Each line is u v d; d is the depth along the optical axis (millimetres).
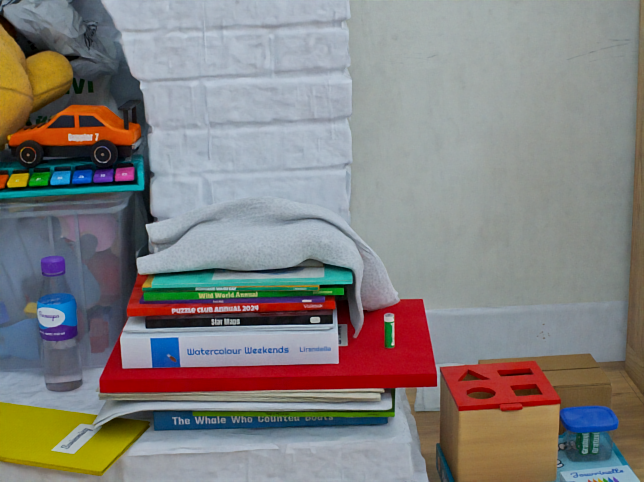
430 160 2300
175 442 1750
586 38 2251
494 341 2394
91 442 1728
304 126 1970
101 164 1911
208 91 1936
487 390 1855
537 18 2236
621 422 2159
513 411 1805
